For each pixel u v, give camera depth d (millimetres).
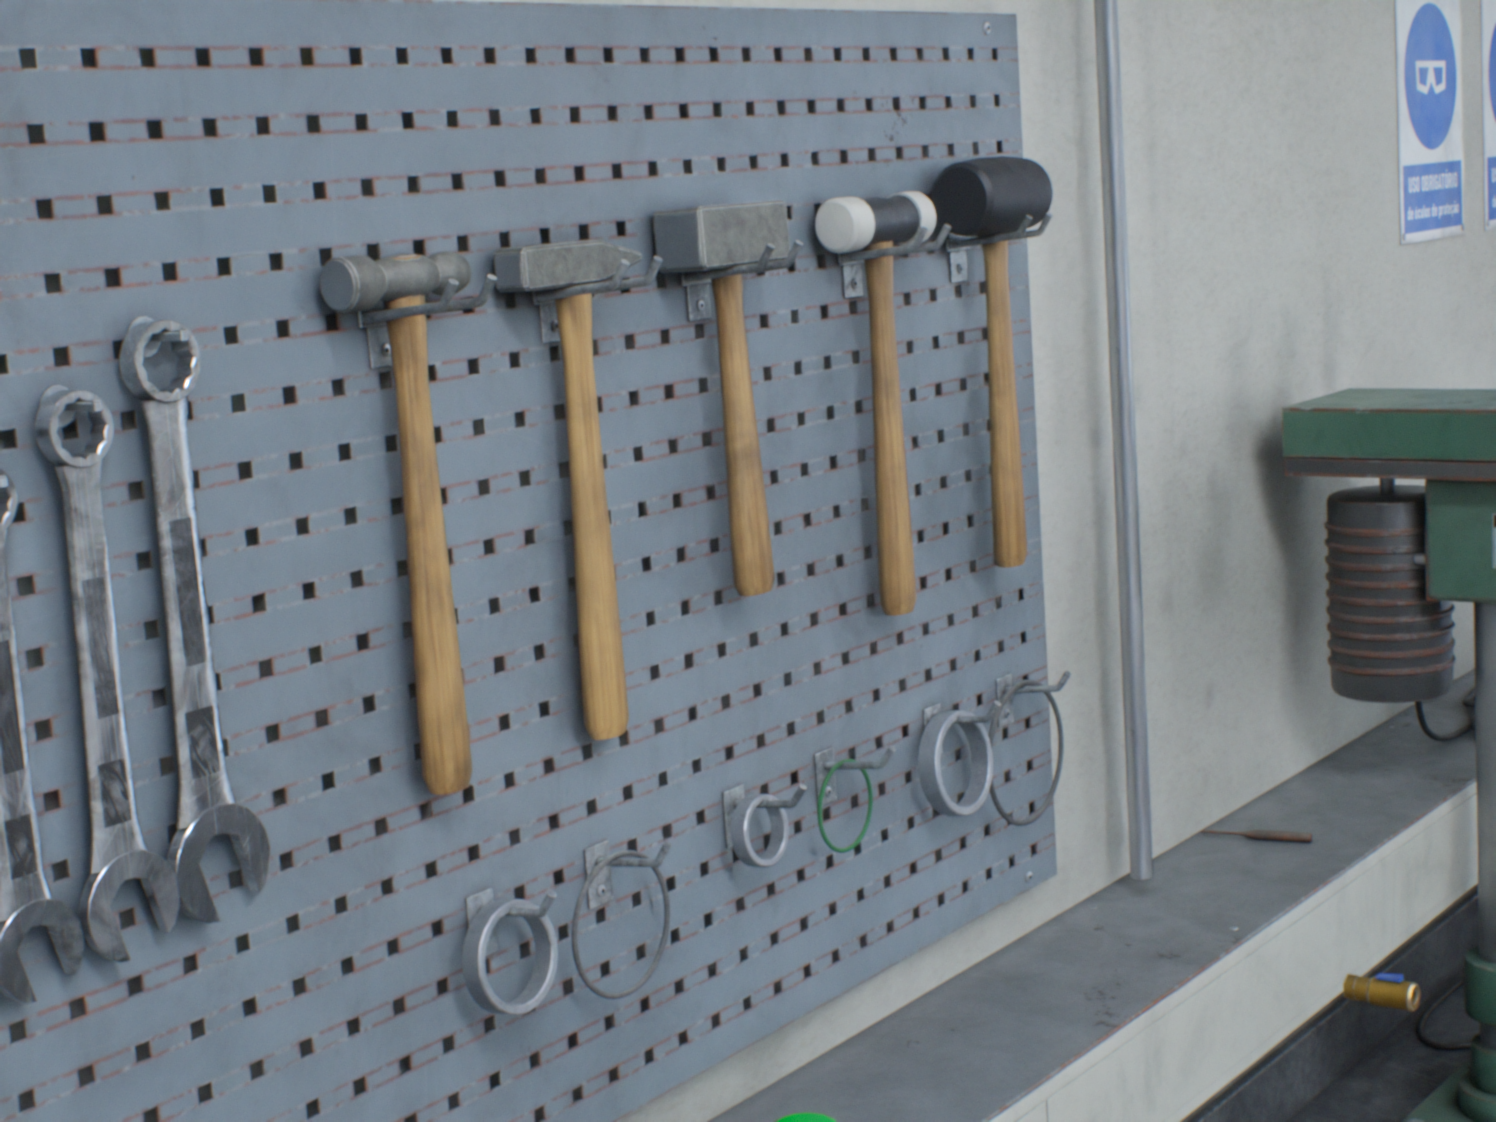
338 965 1378
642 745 1597
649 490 1591
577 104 1513
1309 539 2531
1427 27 2734
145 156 1238
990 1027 1855
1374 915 2257
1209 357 2315
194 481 1300
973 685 1944
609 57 1566
